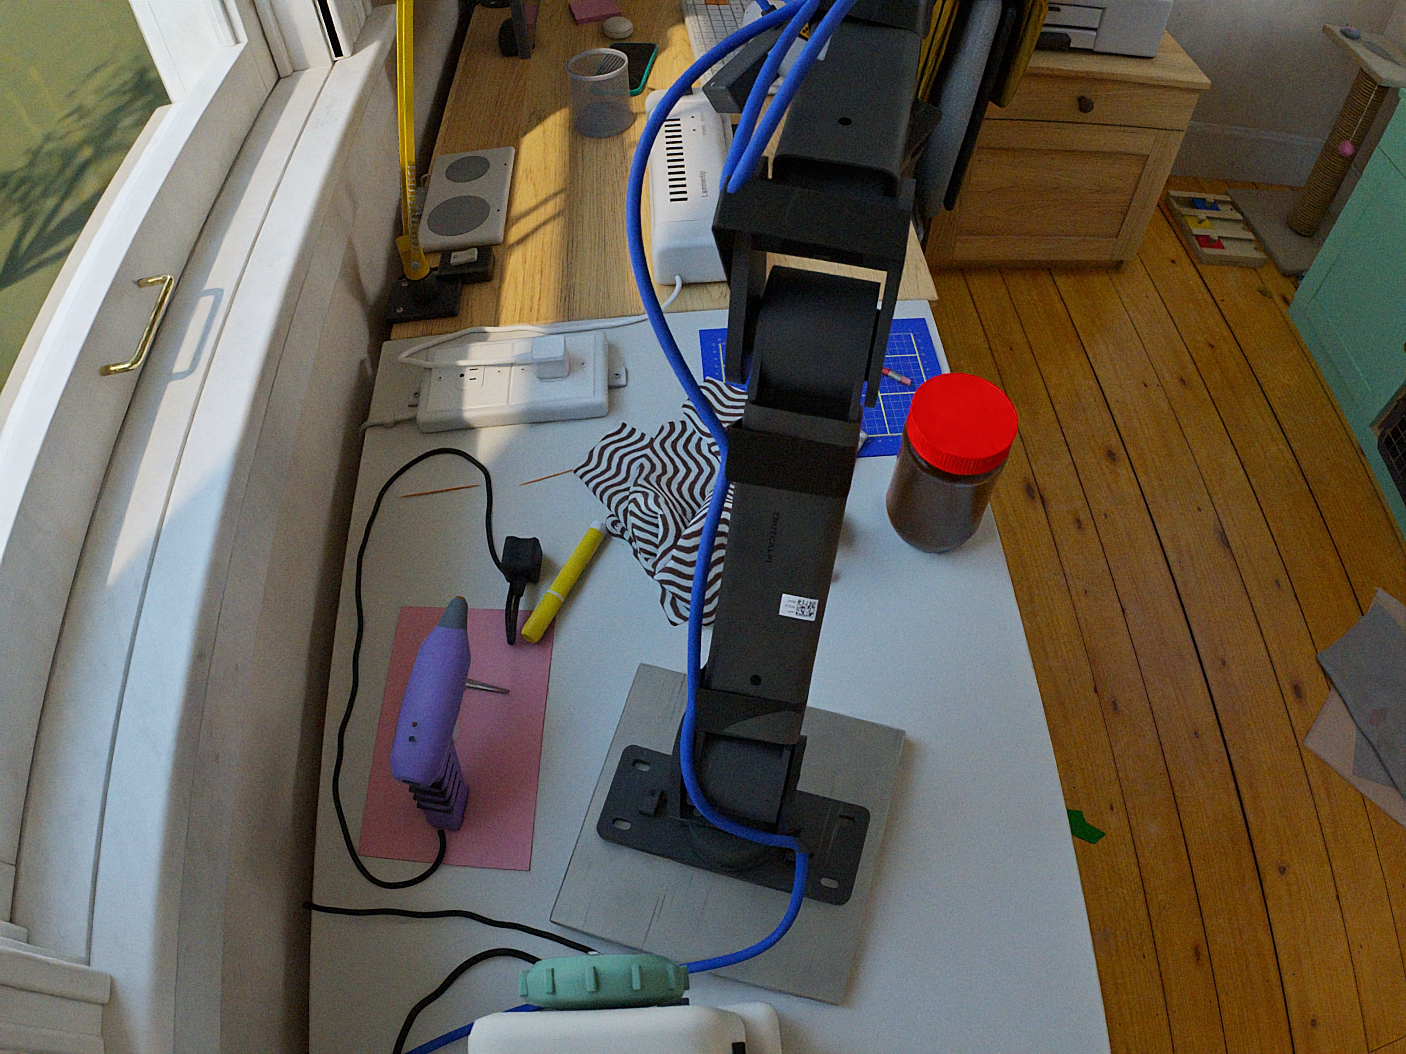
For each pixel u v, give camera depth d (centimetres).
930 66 119.6
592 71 122.7
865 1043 56.0
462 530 78.5
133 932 37.5
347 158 82.8
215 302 61.6
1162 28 148.6
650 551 75.1
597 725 69.0
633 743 66.5
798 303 41.9
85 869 39.1
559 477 81.4
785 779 51.8
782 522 46.9
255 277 62.9
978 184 179.4
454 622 62.2
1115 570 161.7
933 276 203.8
